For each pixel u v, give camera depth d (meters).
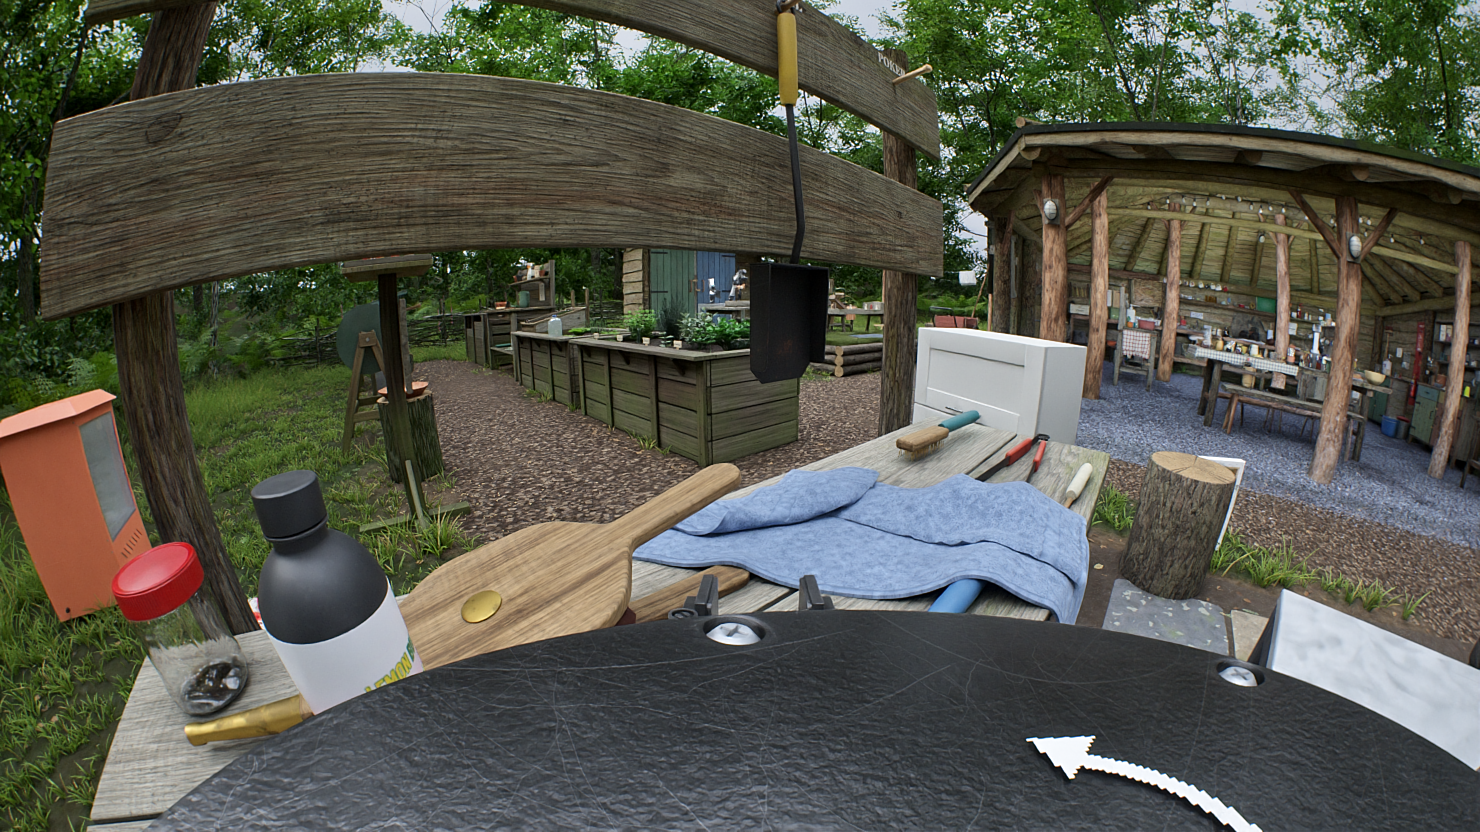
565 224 0.401
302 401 4.235
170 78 0.105
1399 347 2.241
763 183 0.556
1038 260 6.686
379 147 0.265
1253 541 1.233
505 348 5.768
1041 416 1.597
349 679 0.094
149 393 0.163
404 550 1.407
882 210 0.744
